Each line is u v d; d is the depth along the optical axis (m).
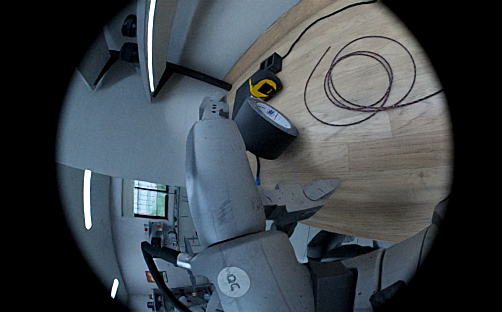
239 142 0.076
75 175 0.722
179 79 0.533
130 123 0.396
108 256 1.205
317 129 0.213
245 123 0.199
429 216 0.053
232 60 0.511
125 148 0.381
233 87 0.620
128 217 2.035
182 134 0.541
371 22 0.106
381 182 0.117
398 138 0.103
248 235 0.051
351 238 0.459
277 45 0.359
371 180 0.129
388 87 0.108
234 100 0.565
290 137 0.201
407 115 0.092
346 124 0.166
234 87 0.607
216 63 0.528
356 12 0.125
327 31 0.196
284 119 0.257
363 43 0.133
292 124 0.254
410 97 0.085
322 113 0.208
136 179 0.403
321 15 0.206
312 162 0.212
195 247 2.459
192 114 0.574
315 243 0.355
